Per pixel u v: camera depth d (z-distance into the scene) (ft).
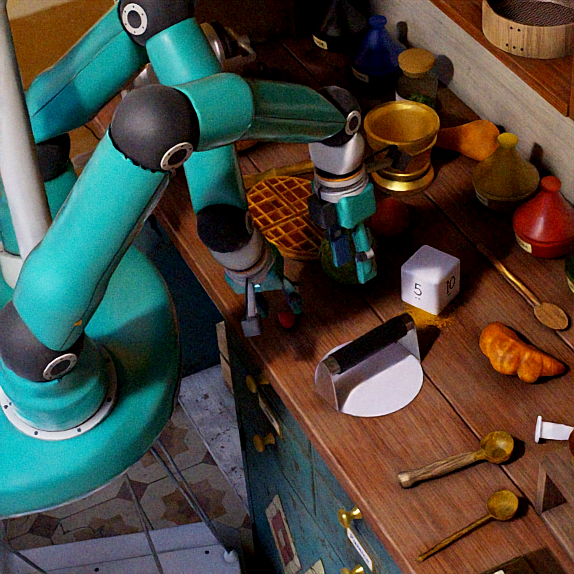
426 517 5.820
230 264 5.972
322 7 8.380
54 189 6.374
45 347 5.278
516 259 6.982
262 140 5.115
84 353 5.632
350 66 8.365
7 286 6.485
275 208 7.123
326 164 5.573
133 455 5.897
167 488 9.588
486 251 6.982
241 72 7.347
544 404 6.246
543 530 5.725
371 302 6.818
